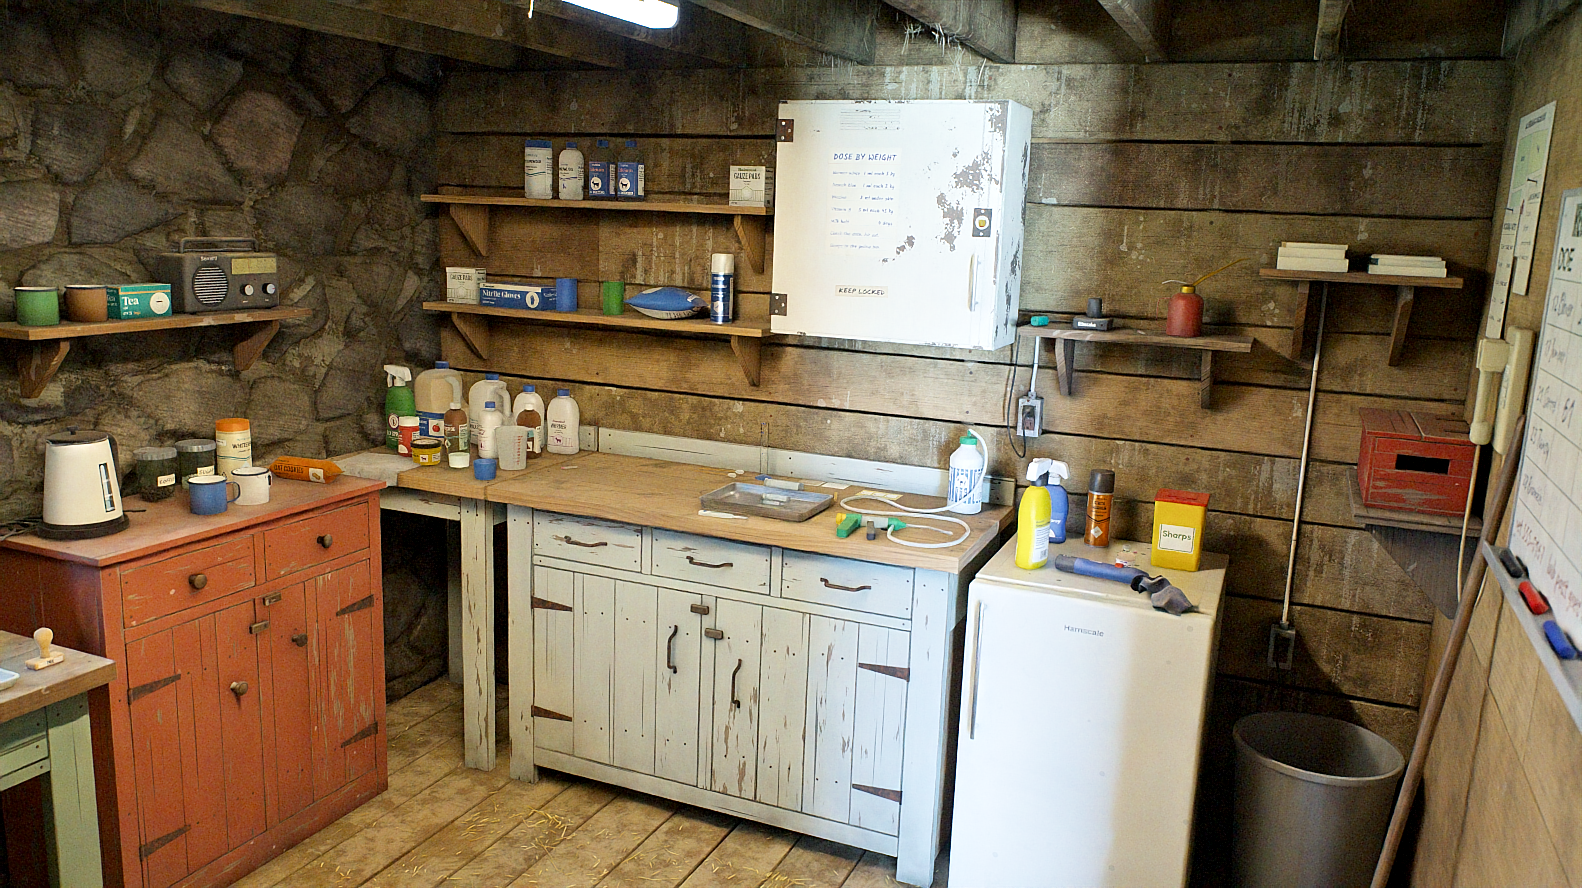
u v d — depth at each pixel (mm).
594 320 3562
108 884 2671
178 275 2940
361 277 3691
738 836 3255
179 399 3133
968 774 2874
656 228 3658
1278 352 3012
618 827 3278
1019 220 3141
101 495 2642
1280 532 3079
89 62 2815
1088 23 3099
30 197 2708
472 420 3878
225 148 3186
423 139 3907
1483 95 2745
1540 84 2387
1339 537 3024
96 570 2512
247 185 3282
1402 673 3016
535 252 3850
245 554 2860
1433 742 2736
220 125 3167
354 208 3670
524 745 3486
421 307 3974
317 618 3103
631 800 3429
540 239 3835
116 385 2991
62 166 2773
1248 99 2944
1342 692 3081
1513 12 2676
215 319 2969
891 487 3462
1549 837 1640
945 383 3374
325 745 3182
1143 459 3189
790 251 3191
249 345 3221
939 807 3039
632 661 3284
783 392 3580
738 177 3373
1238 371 3057
